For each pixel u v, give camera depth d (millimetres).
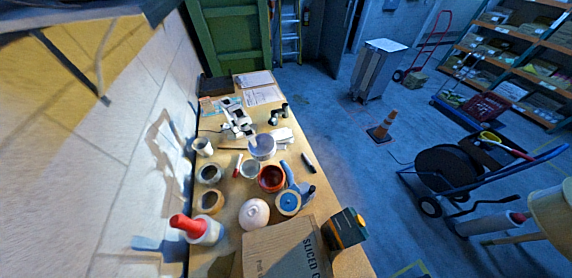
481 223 1129
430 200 1336
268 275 401
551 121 2129
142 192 423
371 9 3289
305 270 409
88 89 333
